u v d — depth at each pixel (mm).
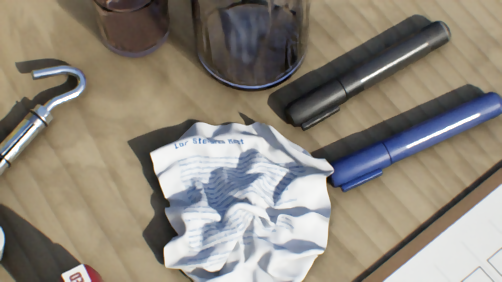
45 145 912
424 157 902
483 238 874
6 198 898
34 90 928
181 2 952
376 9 946
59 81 930
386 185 895
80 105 923
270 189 890
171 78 929
